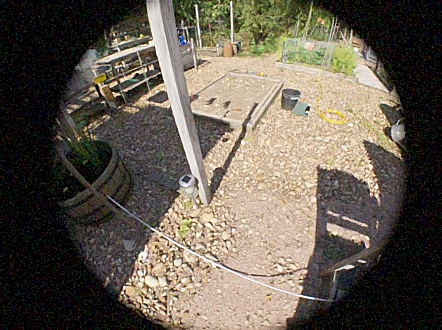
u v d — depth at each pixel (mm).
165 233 1086
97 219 1049
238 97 2374
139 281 856
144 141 1816
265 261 935
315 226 1074
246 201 1238
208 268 922
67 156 1161
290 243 1005
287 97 2040
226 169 1475
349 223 1068
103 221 1100
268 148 1692
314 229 1060
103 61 2102
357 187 1279
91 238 1036
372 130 1899
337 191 1284
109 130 2049
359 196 1235
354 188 1295
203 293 821
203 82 3088
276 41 5589
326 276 806
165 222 1134
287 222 1105
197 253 972
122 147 1785
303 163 1512
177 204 1254
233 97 2395
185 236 1067
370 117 2126
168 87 579
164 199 1282
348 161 1506
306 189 1309
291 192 1276
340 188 1285
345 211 1137
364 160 1481
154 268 912
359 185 1288
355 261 562
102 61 2122
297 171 1449
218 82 2856
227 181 1400
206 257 963
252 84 2775
